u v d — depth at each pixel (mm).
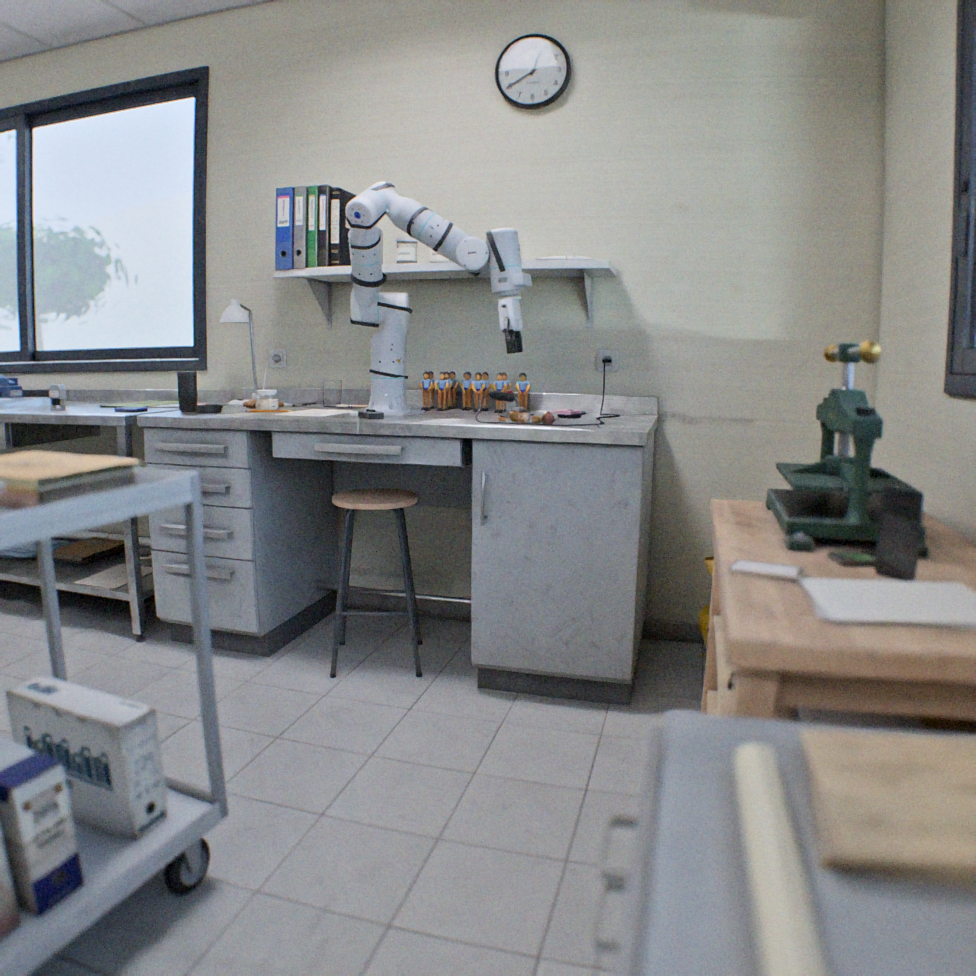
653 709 2306
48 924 1085
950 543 1544
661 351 2738
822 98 2441
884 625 1050
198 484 1345
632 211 2685
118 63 3163
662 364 2745
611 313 2765
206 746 1422
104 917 1317
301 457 2426
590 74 2641
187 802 1465
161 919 1328
